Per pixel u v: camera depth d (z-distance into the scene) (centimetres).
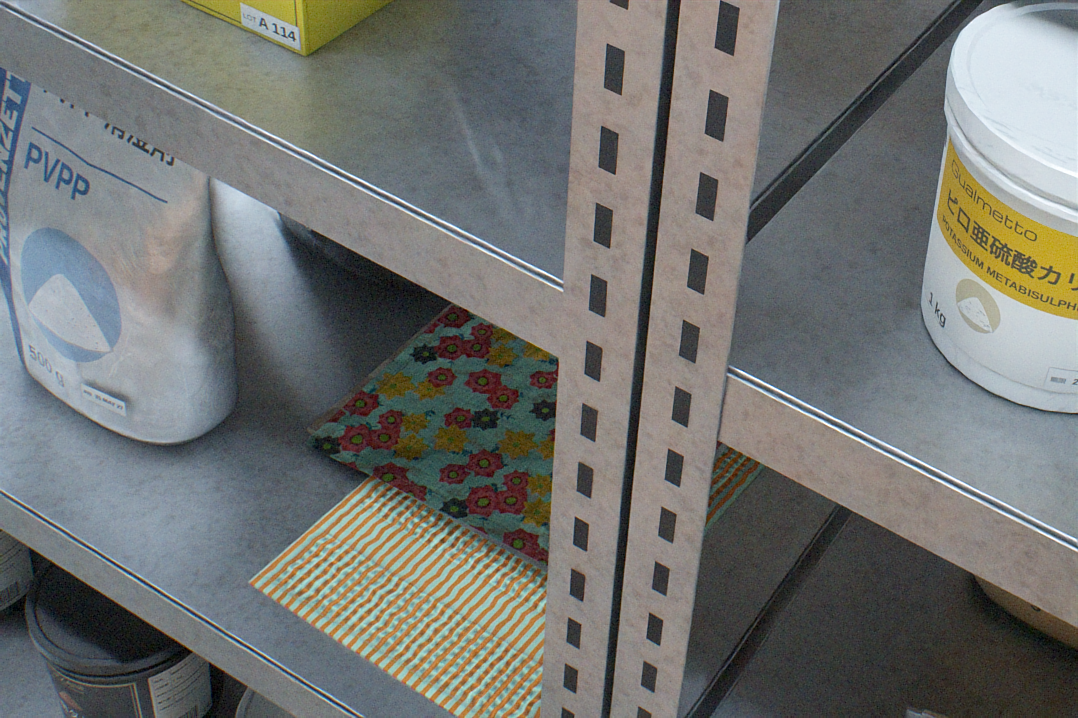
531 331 70.3
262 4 77.4
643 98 59.8
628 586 75.9
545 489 112.6
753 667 104.3
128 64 75.3
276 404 115.6
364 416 115.6
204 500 107.9
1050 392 65.6
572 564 77.2
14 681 141.0
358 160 72.3
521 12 84.2
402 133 74.4
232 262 126.6
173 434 109.5
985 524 62.6
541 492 112.3
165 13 79.0
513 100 77.9
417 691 98.9
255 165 74.0
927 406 65.6
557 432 72.6
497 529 109.2
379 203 71.0
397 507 109.7
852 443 64.0
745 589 109.2
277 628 101.0
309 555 105.4
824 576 111.2
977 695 105.4
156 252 101.3
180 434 109.7
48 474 107.5
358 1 80.3
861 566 112.4
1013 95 62.0
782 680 103.9
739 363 65.8
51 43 77.0
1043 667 108.0
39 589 131.8
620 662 79.4
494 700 99.1
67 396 110.3
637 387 69.1
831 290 70.4
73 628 129.5
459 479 112.1
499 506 110.8
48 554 106.7
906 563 113.3
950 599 111.3
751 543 112.5
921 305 70.1
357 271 126.3
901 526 65.0
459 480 112.0
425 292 127.4
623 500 73.1
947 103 63.7
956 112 61.8
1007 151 59.3
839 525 119.0
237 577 103.5
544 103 78.1
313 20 77.4
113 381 106.9
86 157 101.9
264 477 110.2
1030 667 107.8
